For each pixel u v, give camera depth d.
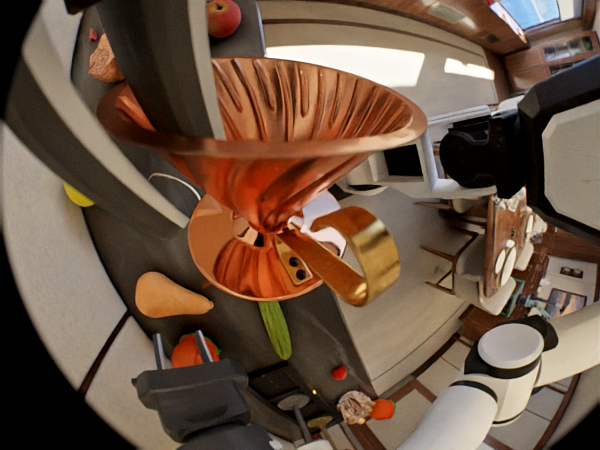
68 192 0.097
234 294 0.072
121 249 0.172
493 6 1.354
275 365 0.273
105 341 0.078
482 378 0.103
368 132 0.083
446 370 1.662
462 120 0.323
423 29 1.731
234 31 0.241
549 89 0.141
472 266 1.297
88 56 0.122
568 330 0.089
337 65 1.270
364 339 1.409
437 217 1.765
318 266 0.057
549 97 0.140
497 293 1.182
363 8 1.375
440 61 1.833
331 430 0.542
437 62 1.805
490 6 1.285
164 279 0.185
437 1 1.290
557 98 0.129
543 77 2.290
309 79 0.111
